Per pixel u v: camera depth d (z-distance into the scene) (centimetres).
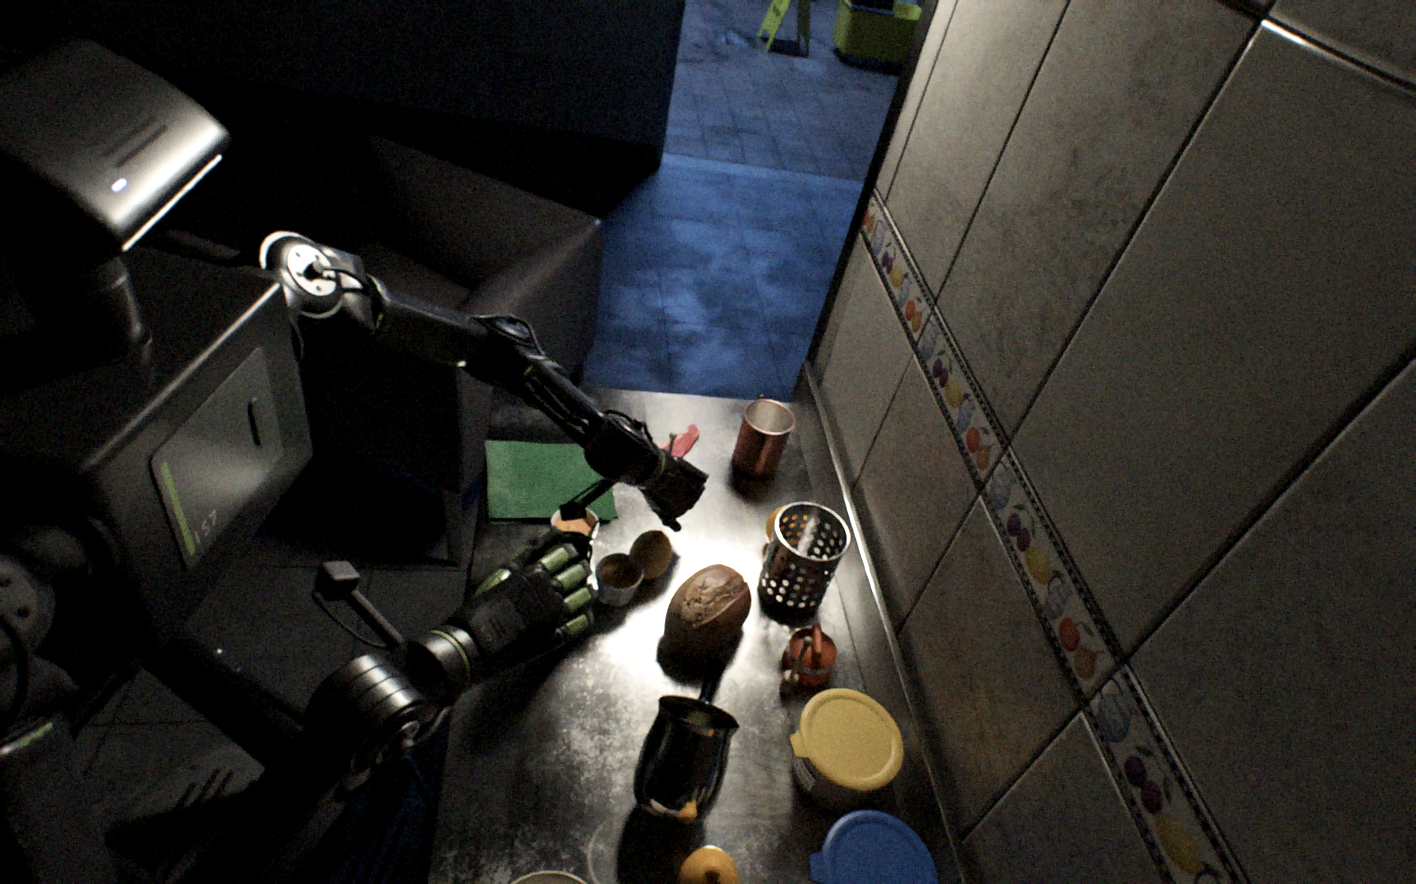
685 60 534.6
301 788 60.6
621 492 130.2
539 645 74.2
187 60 367.1
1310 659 53.5
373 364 181.5
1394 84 51.9
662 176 411.0
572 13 370.1
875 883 86.7
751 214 401.2
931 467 104.1
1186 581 63.4
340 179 347.9
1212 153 64.0
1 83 55.9
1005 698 85.5
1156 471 67.1
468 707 100.1
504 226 220.5
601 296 325.3
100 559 67.0
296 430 91.2
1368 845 50.1
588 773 97.1
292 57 370.0
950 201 104.3
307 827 62.5
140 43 361.6
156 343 72.1
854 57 608.7
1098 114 77.6
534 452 131.8
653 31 378.7
